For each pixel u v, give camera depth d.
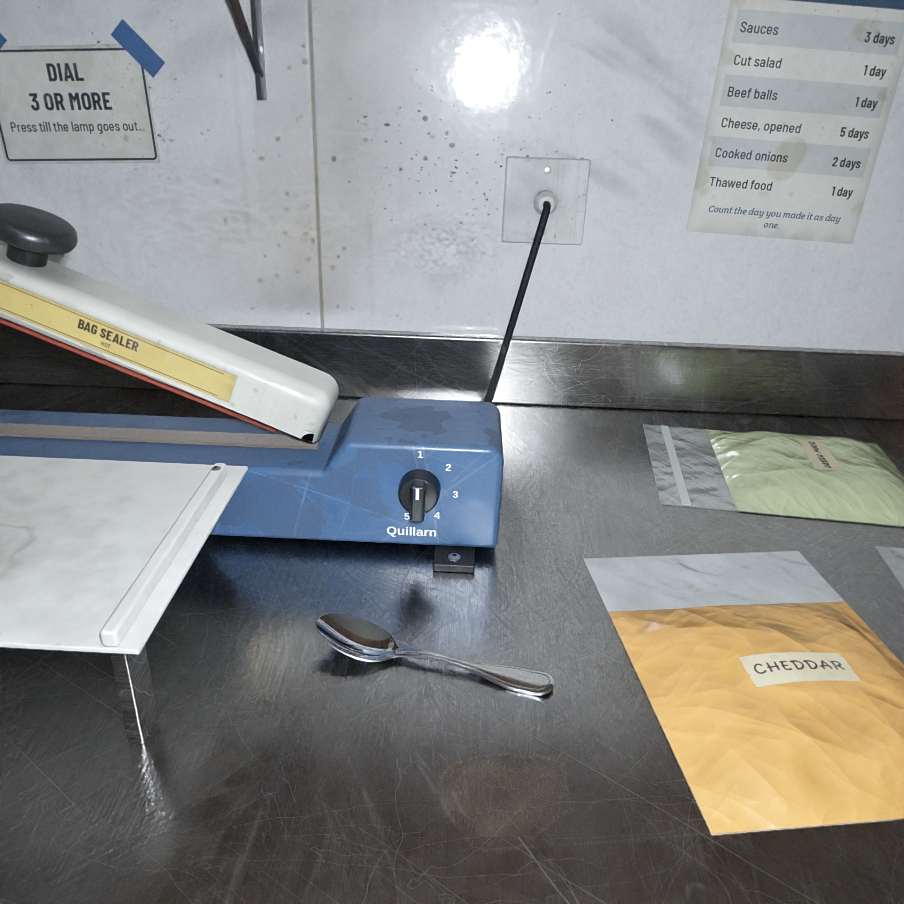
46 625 0.357
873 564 0.542
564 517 0.588
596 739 0.389
